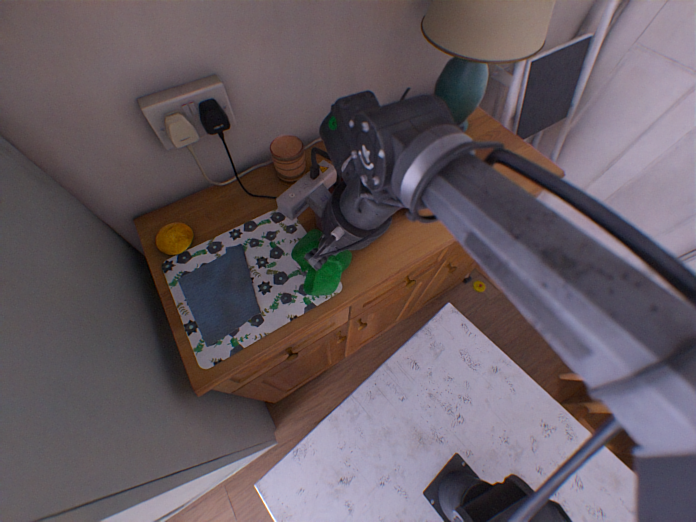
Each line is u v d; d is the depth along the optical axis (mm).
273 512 406
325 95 700
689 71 941
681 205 1107
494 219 140
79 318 385
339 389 1222
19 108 433
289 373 814
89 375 349
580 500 412
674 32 926
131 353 459
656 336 100
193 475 448
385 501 412
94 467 290
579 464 161
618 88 1104
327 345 826
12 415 242
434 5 567
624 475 426
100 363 378
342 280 582
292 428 1155
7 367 260
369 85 747
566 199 151
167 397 492
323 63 635
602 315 107
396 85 796
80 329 376
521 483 310
